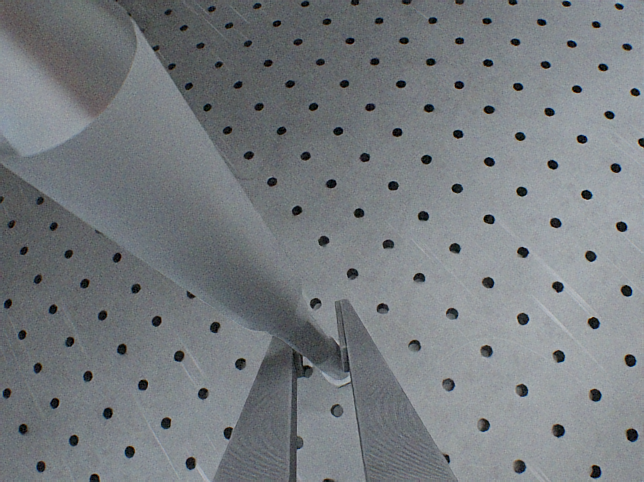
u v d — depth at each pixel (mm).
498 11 316
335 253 275
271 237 80
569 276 250
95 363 274
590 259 259
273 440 122
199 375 263
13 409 272
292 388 144
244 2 354
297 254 278
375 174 288
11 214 321
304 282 272
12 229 317
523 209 267
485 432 231
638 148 268
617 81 285
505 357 242
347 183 289
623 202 259
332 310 264
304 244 280
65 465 256
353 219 280
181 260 59
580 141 282
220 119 319
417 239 270
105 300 287
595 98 283
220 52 340
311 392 251
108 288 289
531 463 223
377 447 116
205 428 253
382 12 330
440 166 283
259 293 81
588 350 236
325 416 246
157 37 356
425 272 263
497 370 240
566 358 237
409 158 288
